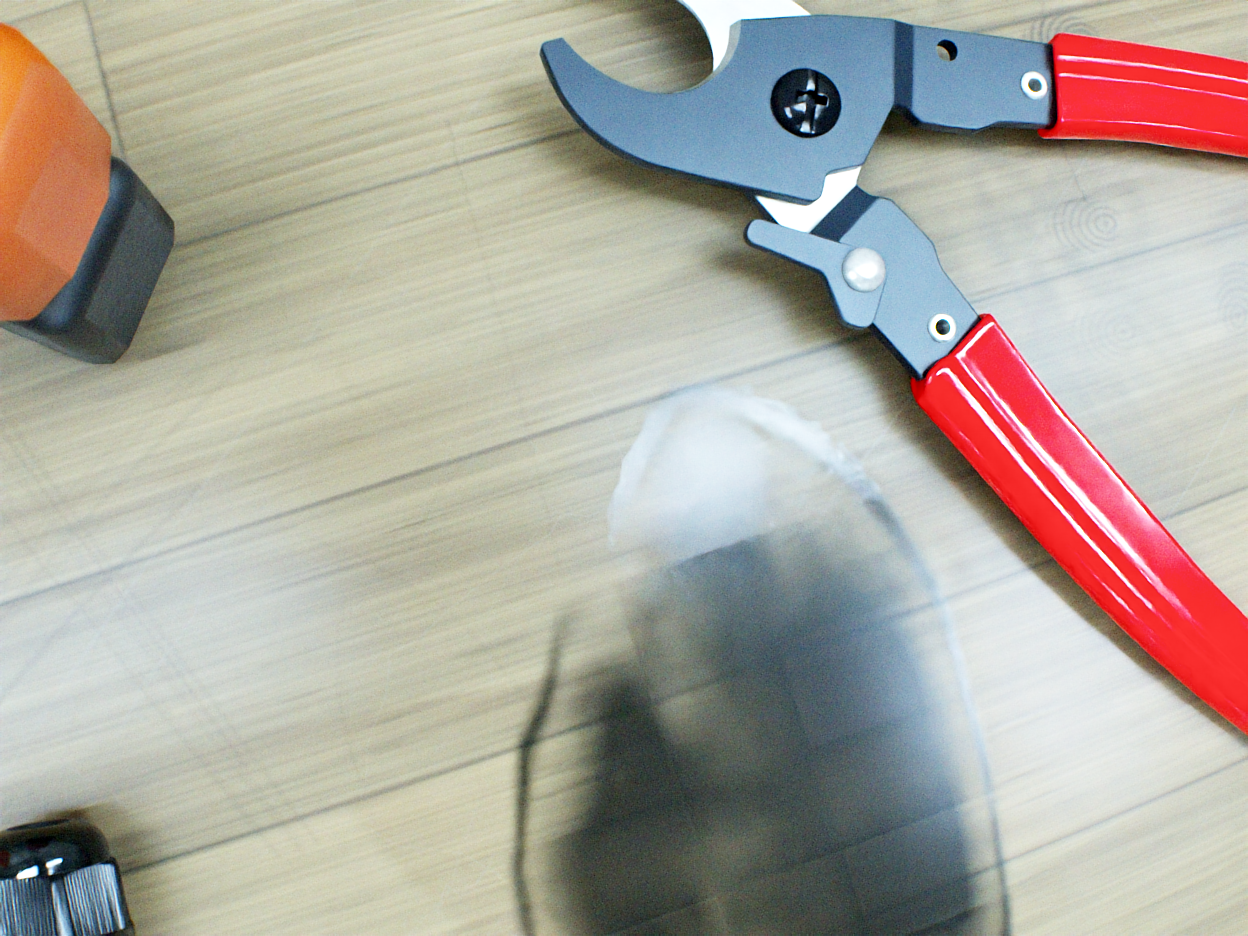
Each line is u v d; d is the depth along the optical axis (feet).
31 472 0.599
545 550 0.630
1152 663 0.669
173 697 0.602
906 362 0.627
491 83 0.641
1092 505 0.635
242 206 0.621
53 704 0.594
